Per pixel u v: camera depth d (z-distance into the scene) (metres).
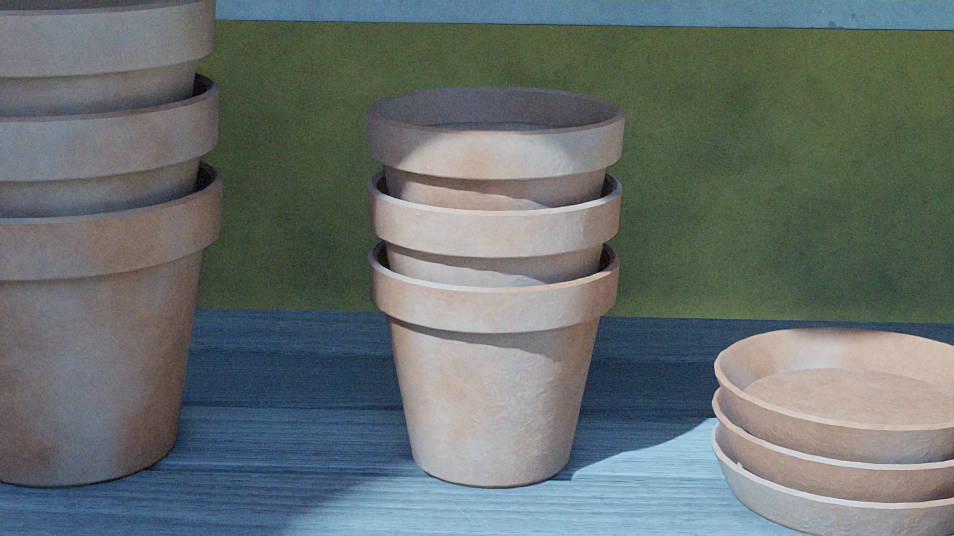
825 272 1.122
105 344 0.776
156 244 0.763
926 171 1.099
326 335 1.046
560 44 1.083
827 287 1.125
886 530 0.744
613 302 0.803
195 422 0.894
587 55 1.085
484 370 0.776
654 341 1.041
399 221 0.764
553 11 1.080
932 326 1.078
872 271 1.121
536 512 0.782
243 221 1.127
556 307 0.763
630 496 0.802
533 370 0.780
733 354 0.828
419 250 0.760
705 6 1.076
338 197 1.120
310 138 1.108
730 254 1.121
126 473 0.815
